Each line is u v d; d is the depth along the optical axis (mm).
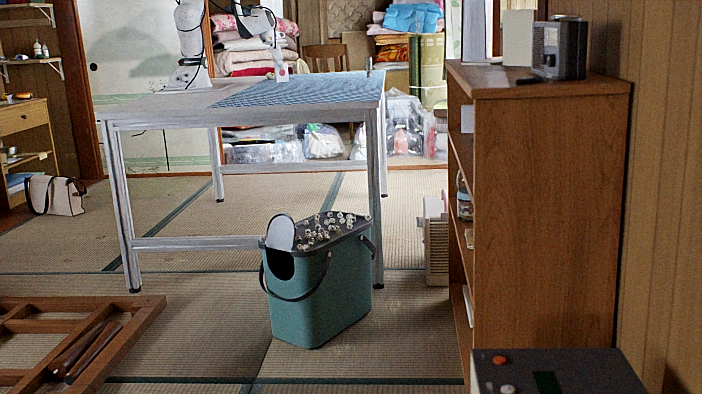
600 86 1205
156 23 4223
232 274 2665
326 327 2031
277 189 3994
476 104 1243
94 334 2117
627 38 1239
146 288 2565
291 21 5947
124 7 4212
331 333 2060
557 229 1298
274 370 1908
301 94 2553
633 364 1251
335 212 2280
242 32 2947
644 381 1193
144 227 3364
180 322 2252
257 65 5612
